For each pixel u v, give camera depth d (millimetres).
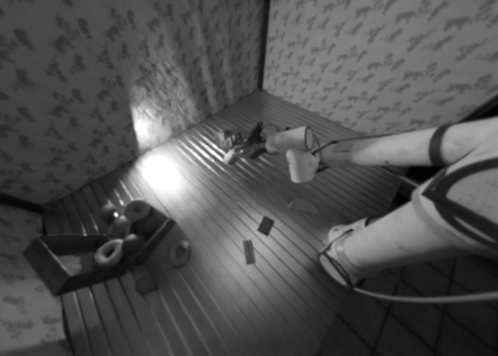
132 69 698
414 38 656
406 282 1142
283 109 1224
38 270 402
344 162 440
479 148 171
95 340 501
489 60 569
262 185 825
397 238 259
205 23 797
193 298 557
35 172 673
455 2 549
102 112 713
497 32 530
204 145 1010
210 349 492
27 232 648
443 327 1002
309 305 540
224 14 833
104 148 810
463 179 155
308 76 1053
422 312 1046
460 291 1105
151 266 618
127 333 509
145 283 541
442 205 176
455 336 978
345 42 818
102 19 556
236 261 622
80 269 480
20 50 479
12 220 627
